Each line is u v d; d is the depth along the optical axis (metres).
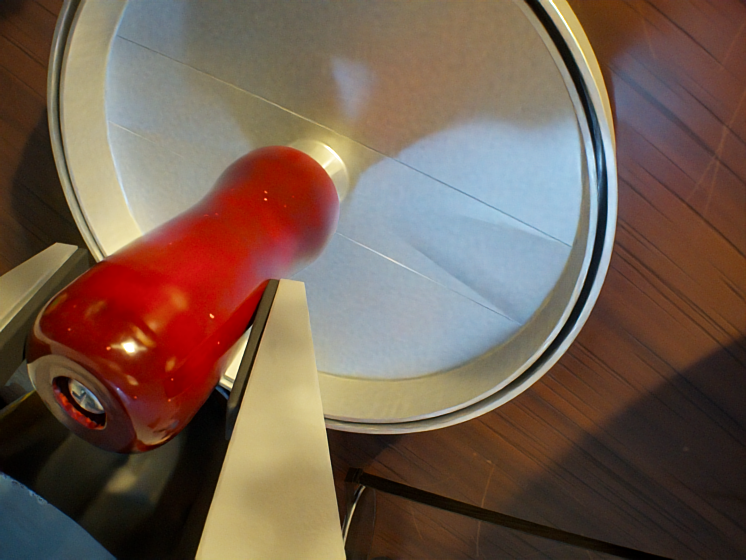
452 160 0.121
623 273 0.126
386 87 0.117
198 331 0.081
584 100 0.100
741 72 0.097
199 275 0.085
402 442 0.178
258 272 0.096
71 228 0.181
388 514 0.200
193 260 0.086
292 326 0.088
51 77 0.127
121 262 0.082
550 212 0.119
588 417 0.149
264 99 0.128
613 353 0.137
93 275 0.079
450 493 0.183
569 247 0.121
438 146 0.120
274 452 0.064
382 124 0.122
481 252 0.129
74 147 0.140
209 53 0.127
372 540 0.212
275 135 0.132
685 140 0.107
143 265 0.081
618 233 0.121
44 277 0.088
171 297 0.080
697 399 0.135
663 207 0.115
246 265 0.093
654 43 0.100
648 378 0.137
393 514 0.199
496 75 0.109
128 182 0.155
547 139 0.112
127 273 0.079
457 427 0.167
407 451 0.179
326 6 0.113
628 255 0.123
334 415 0.154
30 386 0.209
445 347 0.146
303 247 0.110
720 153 0.105
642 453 0.149
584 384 0.144
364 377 0.161
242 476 0.060
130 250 0.085
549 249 0.123
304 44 0.118
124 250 0.085
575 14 0.103
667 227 0.117
